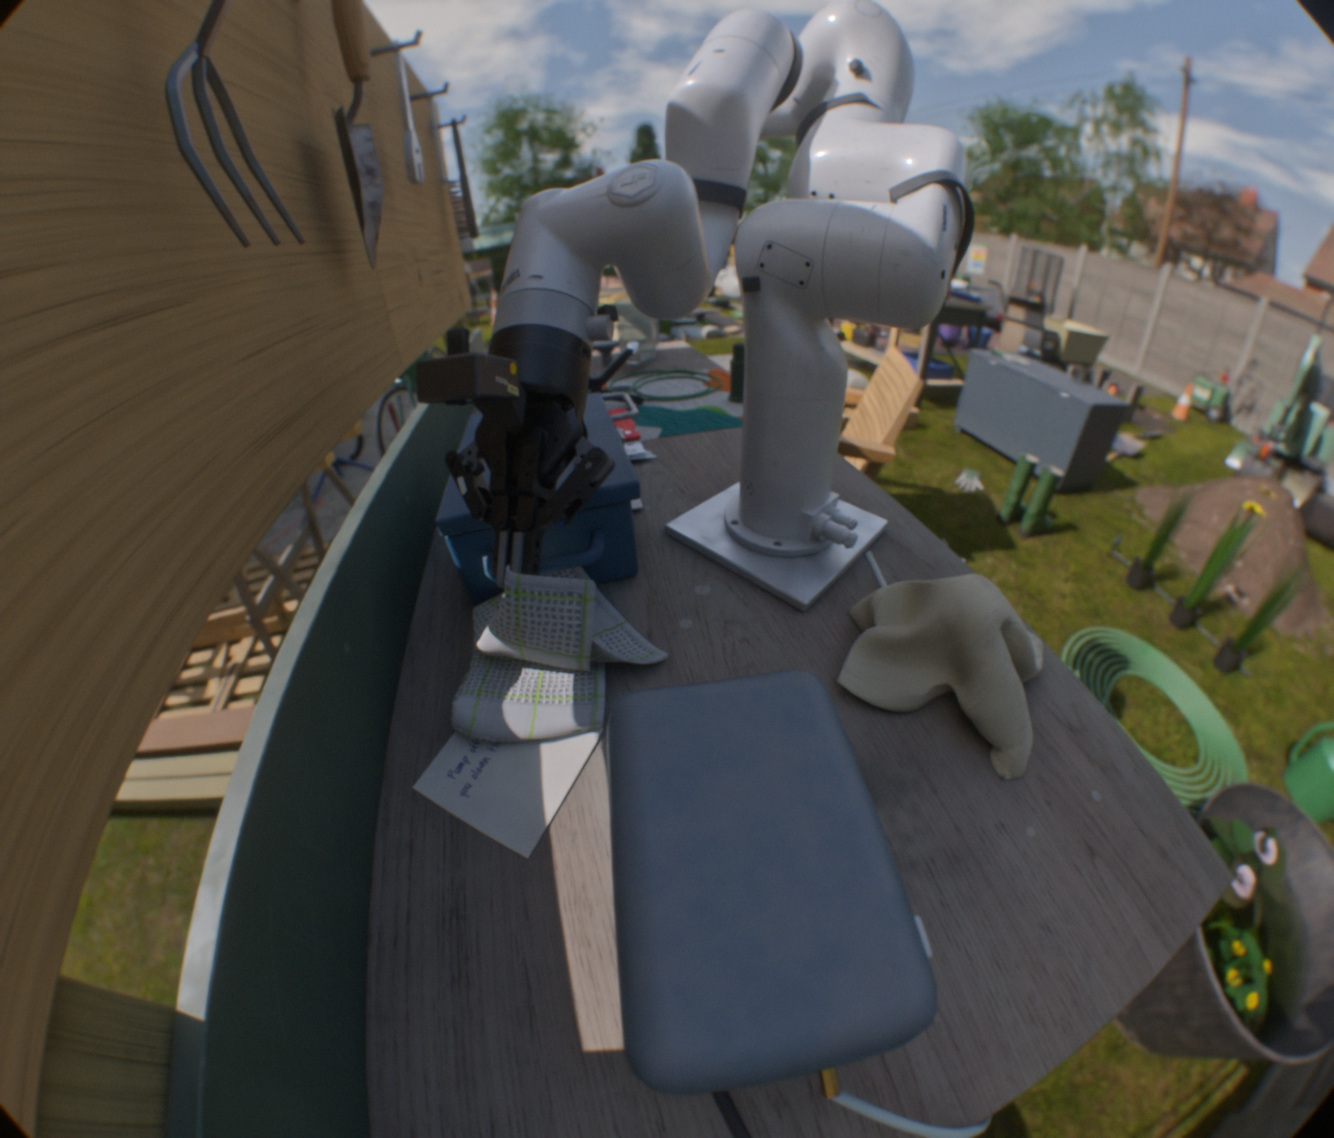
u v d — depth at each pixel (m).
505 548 0.293
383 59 0.380
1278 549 1.235
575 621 0.306
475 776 0.290
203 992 0.086
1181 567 1.581
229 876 0.125
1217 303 3.309
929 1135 0.098
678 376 0.958
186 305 0.150
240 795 0.155
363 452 3.155
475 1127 0.125
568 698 0.326
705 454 0.653
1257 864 0.421
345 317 0.347
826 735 0.203
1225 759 0.843
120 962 0.552
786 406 0.361
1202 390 3.641
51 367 0.078
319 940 0.160
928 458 2.509
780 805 0.178
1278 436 1.782
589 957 0.201
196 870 0.832
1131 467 2.454
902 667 0.321
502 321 0.274
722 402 0.823
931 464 2.449
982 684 0.263
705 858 0.163
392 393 2.033
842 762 0.192
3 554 0.063
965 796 0.252
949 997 0.161
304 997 0.131
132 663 0.114
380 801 0.272
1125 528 1.874
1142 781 0.225
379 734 0.300
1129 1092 0.340
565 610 0.303
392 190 0.468
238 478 0.199
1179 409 3.443
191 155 0.102
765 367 0.352
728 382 0.922
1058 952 0.162
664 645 0.379
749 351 0.362
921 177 0.231
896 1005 0.110
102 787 0.086
